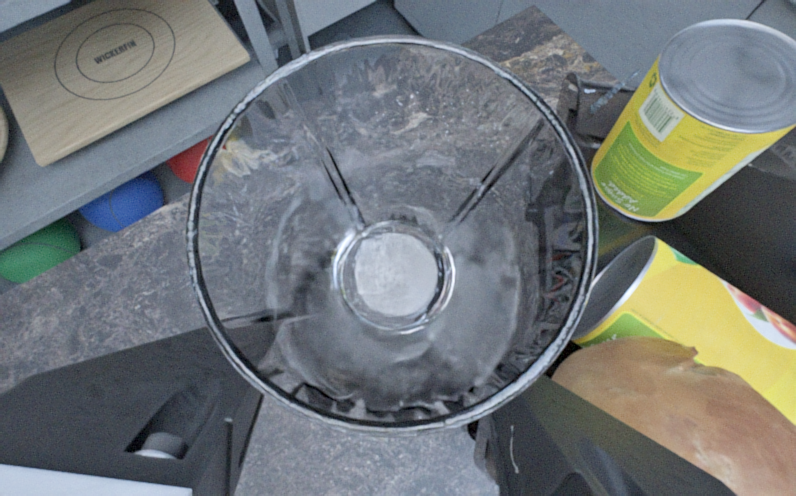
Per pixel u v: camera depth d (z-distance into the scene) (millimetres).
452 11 1351
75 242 1164
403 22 1746
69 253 1142
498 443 97
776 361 186
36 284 467
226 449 66
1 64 919
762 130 195
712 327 192
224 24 956
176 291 463
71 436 51
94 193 901
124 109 873
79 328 449
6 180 897
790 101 200
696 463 111
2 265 1046
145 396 62
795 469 111
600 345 171
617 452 76
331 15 1581
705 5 740
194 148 1139
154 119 951
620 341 166
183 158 1144
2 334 447
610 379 142
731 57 212
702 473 75
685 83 210
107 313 454
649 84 224
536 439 80
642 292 199
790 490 108
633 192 269
